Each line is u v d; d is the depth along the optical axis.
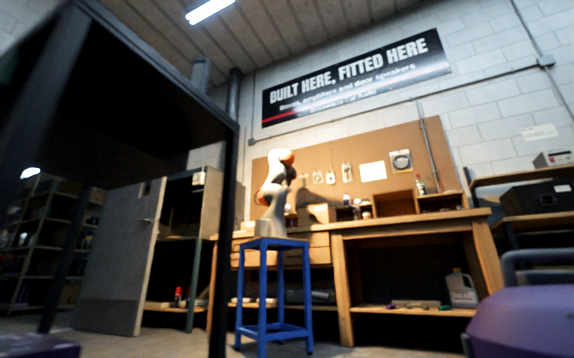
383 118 2.947
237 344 1.685
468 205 2.120
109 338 2.085
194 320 3.035
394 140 2.777
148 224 2.492
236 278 3.098
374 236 1.928
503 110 2.423
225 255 0.612
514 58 2.536
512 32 2.629
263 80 4.108
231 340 1.988
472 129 2.488
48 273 4.209
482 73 2.624
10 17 2.493
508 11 2.721
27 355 0.511
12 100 0.480
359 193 2.751
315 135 3.292
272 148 3.540
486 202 2.239
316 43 3.827
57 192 4.245
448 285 1.910
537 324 0.377
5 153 0.298
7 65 0.453
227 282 0.600
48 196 4.388
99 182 0.876
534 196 1.682
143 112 0.656
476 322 0.474
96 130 0.576
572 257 0.458
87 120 0.557
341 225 2.024
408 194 2.180
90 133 0.588
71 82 0.542
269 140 3.615
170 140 0.756
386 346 1.779
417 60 2.999
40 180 6.945
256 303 2.311
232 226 0.656
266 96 3.943
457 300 1.848
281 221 1.905
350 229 2.026
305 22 3.516
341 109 3.249
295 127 3.484
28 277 3.745
